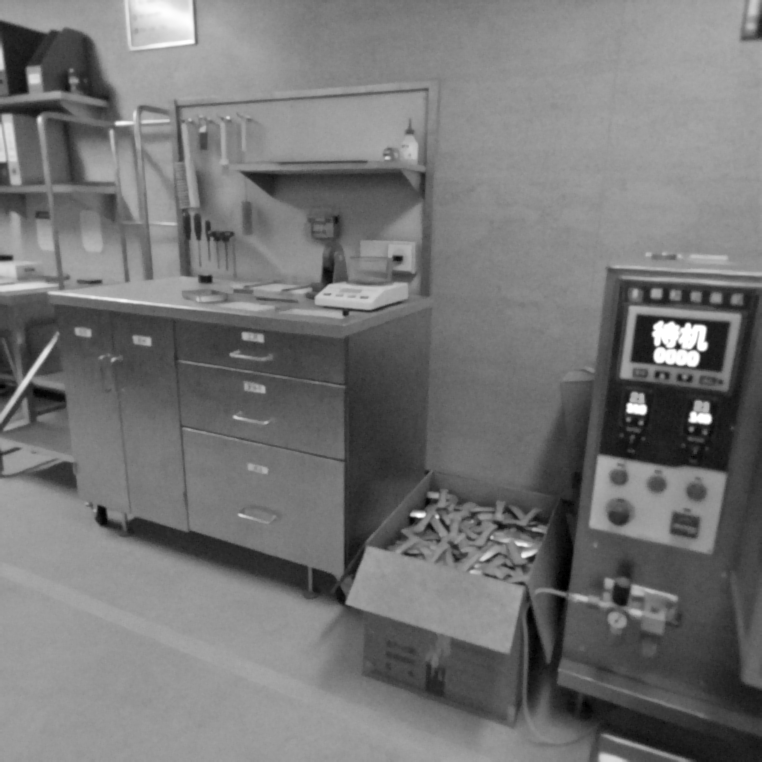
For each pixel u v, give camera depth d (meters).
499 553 1.512
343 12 2.330
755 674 0.893
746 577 1.161
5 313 2.684
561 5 2.006
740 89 1.851
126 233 3.087
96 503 2.097
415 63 2.257
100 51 2.885
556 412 2.336
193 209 2.348
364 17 2.300
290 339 1.578
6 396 3.669
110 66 2.880
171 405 1.825
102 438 2.001
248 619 1.720
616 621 1.216
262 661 1.561
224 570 1.951
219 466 1.798
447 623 1.270
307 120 2.051
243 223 2.217
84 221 3.194
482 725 1.380
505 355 2.371
